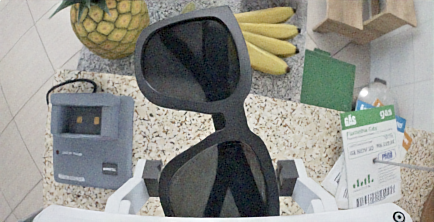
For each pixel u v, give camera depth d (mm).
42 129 1139
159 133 299
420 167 229
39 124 1135
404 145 330
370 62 1449
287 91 460
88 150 266
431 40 917
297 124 326
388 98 1014
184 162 140
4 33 1065
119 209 120
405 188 357
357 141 312
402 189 356
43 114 1141
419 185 364
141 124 296
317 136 330
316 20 1393
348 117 310
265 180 147
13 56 1090
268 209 148
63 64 1163
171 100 141
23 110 1113
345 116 309
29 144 1121
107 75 289
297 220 114
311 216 116
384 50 1306
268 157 145
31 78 1122
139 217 110
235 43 149
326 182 308
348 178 310
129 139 276
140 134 295
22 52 1104
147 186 144
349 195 310
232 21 153
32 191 1118
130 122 277
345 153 309
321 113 332
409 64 1087
